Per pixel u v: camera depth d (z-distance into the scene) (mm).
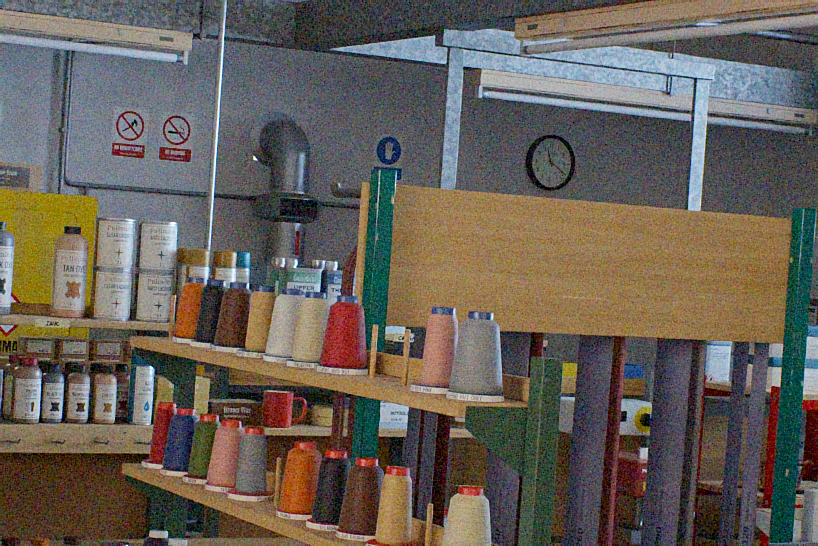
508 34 6805
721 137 9087
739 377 3453
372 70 8159
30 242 6927
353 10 6032
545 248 3108
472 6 5394
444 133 5625
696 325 3265
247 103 7884
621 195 8822
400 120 8237
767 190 9239
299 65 7991
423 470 3092
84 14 6038
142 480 3208
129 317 5142
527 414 2370
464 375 2369
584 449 3282
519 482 3202
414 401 2419
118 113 7611
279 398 5192
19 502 5120
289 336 2841
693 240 3253
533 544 2351
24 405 4842
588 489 3265
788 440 3338
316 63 8029
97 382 4978
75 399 4937
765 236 3329
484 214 3048
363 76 8140
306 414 5415
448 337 2454
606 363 3241
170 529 3347
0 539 5100
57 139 7497
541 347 3162
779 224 3343
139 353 3301
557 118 8629
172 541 3189
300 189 7745
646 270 3208
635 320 3202
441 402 2360
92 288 5017
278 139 7761
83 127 7546
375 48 6548
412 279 2990
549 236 3110
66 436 4855
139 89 7652
